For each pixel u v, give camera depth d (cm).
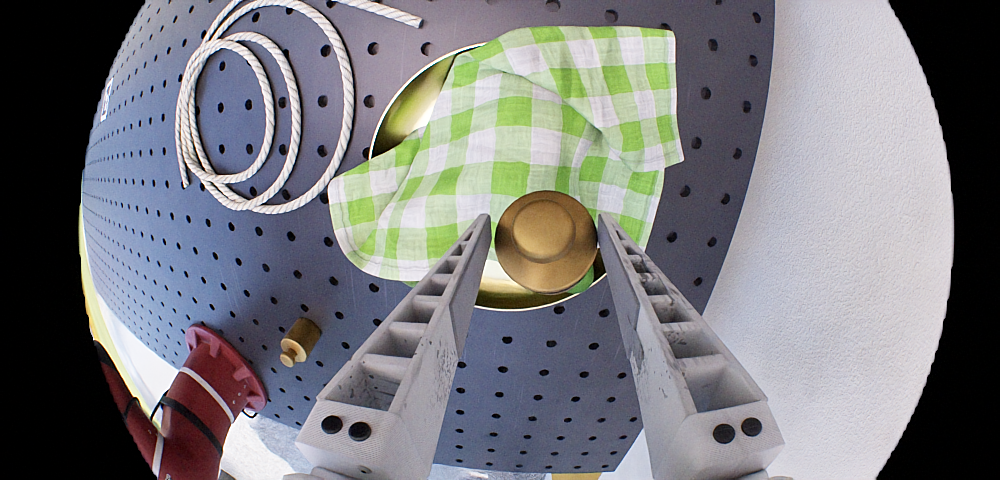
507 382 43.3
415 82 27.4
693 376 6.7
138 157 30.0
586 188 31.2
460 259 12.0
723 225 34.4
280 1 24.0
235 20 24.8
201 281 38.5
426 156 28.9
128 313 45.2
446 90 27.8
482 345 40.7
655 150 28.9
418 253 25.7
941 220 9.0
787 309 33.2
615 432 48.4
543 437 48.5
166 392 31.1
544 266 16.3
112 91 22.5
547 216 14.2
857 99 21.0
